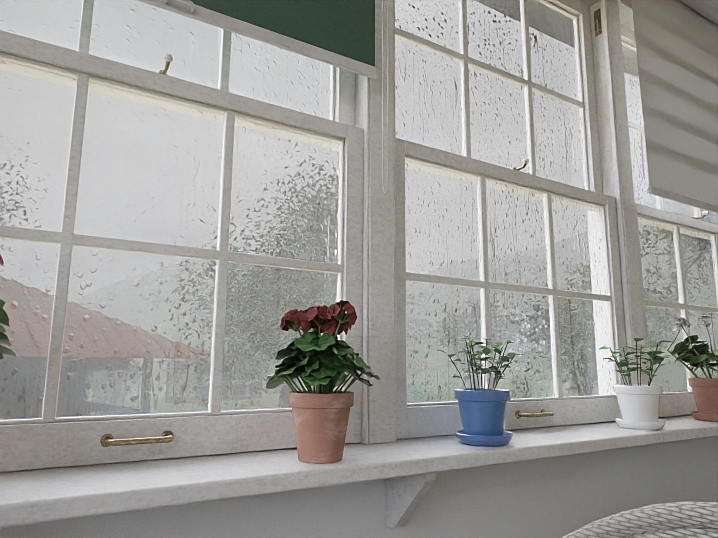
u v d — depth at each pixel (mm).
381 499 1148
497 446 1168
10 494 721
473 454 1085
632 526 756
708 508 690
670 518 722
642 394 1485
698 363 1772
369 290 1242
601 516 1510
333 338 991
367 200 1276
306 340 1003
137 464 935
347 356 969
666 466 1706
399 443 1200
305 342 992
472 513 1271
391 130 1342
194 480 814
